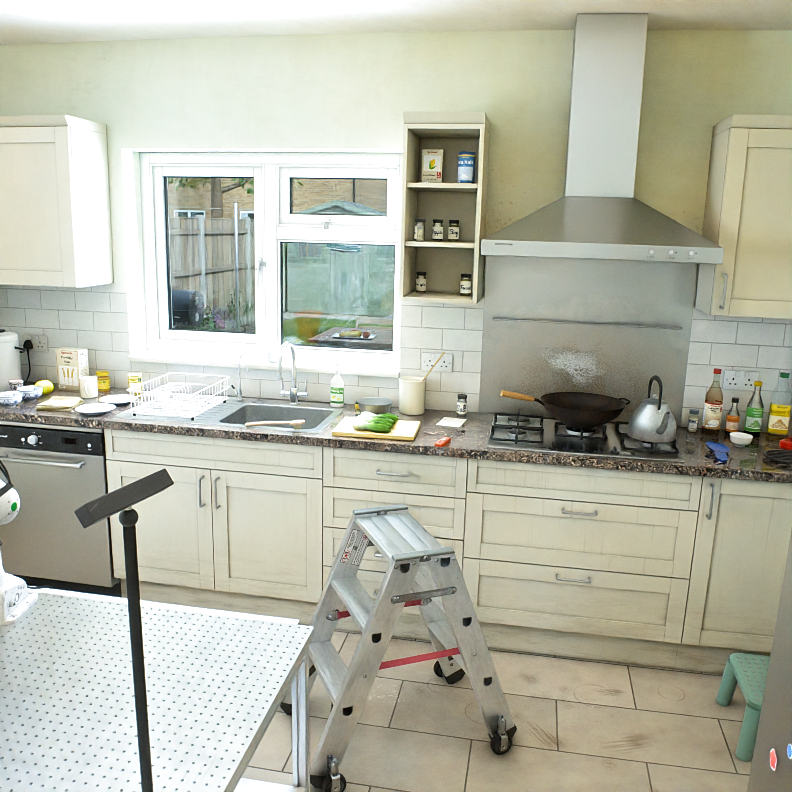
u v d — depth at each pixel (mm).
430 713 2758
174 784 1411
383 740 2603
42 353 3900
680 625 2970
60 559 3435
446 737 2627
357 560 2669
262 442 3135
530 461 2911
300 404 3592
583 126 2957
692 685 2960
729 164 2829
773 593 2881
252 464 3166
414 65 3268
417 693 2877
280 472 3149
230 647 1886
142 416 3318
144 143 3566
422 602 2808
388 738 2614
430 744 2589
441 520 3069
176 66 3460
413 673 3007
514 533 3024
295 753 2038
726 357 3279
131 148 3584
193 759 1481
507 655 3152
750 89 3044
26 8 2954
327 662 2558
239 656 1847
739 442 3051
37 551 3449
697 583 2921
